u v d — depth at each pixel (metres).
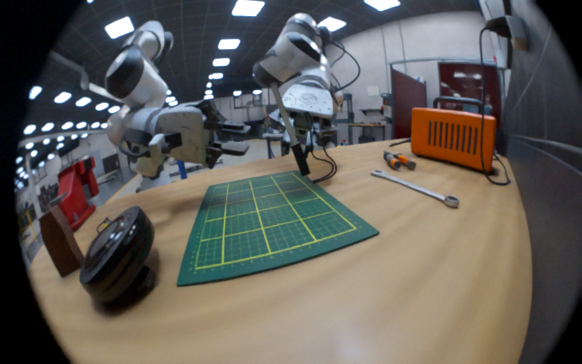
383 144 0.831
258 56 5.967
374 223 0.219
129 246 0.101
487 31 1.340
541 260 0.058
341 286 0.136
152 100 0.260
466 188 0.291
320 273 0.151
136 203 0.319
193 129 0.241
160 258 0.160
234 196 0.319
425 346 0.071
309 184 0.354
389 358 0.072
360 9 2.833
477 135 0.354
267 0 2.409
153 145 0.191
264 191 0.333
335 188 0.336
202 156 0.272
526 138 0.241
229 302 0.121
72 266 0.078
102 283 0.066
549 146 0.090
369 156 0.581
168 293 0.117
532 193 0.139
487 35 1.402
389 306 0.110
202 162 0.280
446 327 0.078
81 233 0.168
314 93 0.337
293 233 0.206
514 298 0.064
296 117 0.322
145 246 0.120
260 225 0.225
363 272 0.147
